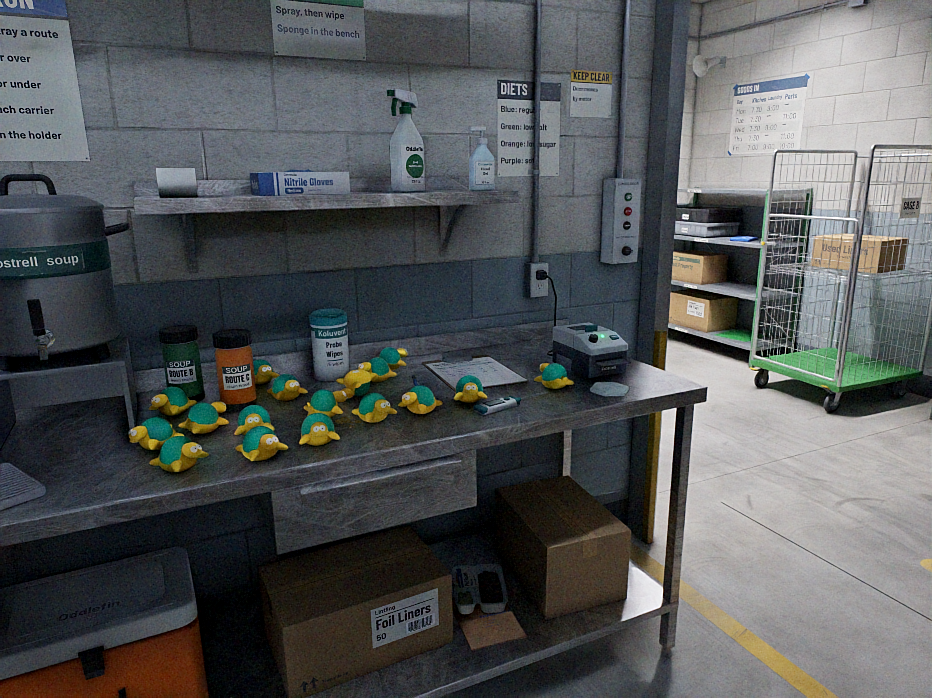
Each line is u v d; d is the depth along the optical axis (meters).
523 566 2.060
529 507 2.102
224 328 1.895
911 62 4.223
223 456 1.396
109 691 1.438
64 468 1.346
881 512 2.917
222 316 1.885
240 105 1.781
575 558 1.916
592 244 2.388
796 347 5.254
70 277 1.379
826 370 4.346
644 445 2.622
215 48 1.725
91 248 1.415
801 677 1.970
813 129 4.894
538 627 1.903
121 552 1.912
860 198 4.634
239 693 1.671
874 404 4.267
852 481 3.212
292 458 1.382
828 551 2.622
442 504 1.528
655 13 2.282
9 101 1.562
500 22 2.046
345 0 1.835
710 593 2.369
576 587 1.944
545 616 1.933
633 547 2.665
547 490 2.213
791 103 5.031
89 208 1.402
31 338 1.362
